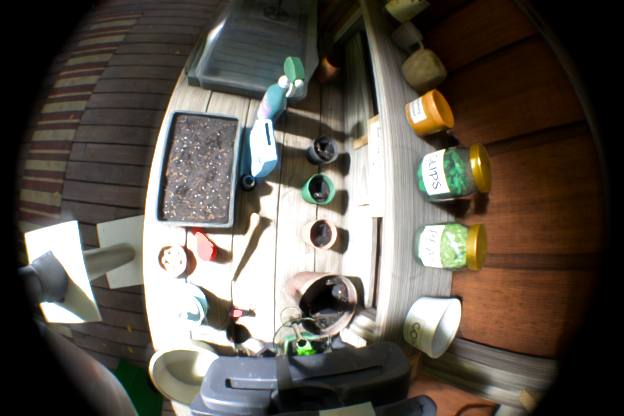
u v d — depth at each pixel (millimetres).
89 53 686
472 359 209
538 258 201
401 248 267
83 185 807
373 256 552
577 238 128
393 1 297
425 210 302
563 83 118
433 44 395
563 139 153
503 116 263
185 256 442
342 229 680
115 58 861
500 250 272
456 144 376
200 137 455
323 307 532
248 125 562
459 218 366
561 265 154
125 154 986
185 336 423
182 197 433
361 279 570
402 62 333
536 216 210
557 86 133
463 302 323
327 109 697
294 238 601
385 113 285
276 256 574
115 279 880
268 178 580
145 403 569
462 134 360
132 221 989
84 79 719
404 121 300
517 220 246
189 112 434
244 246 513
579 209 128
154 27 1005
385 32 329
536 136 208
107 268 612
